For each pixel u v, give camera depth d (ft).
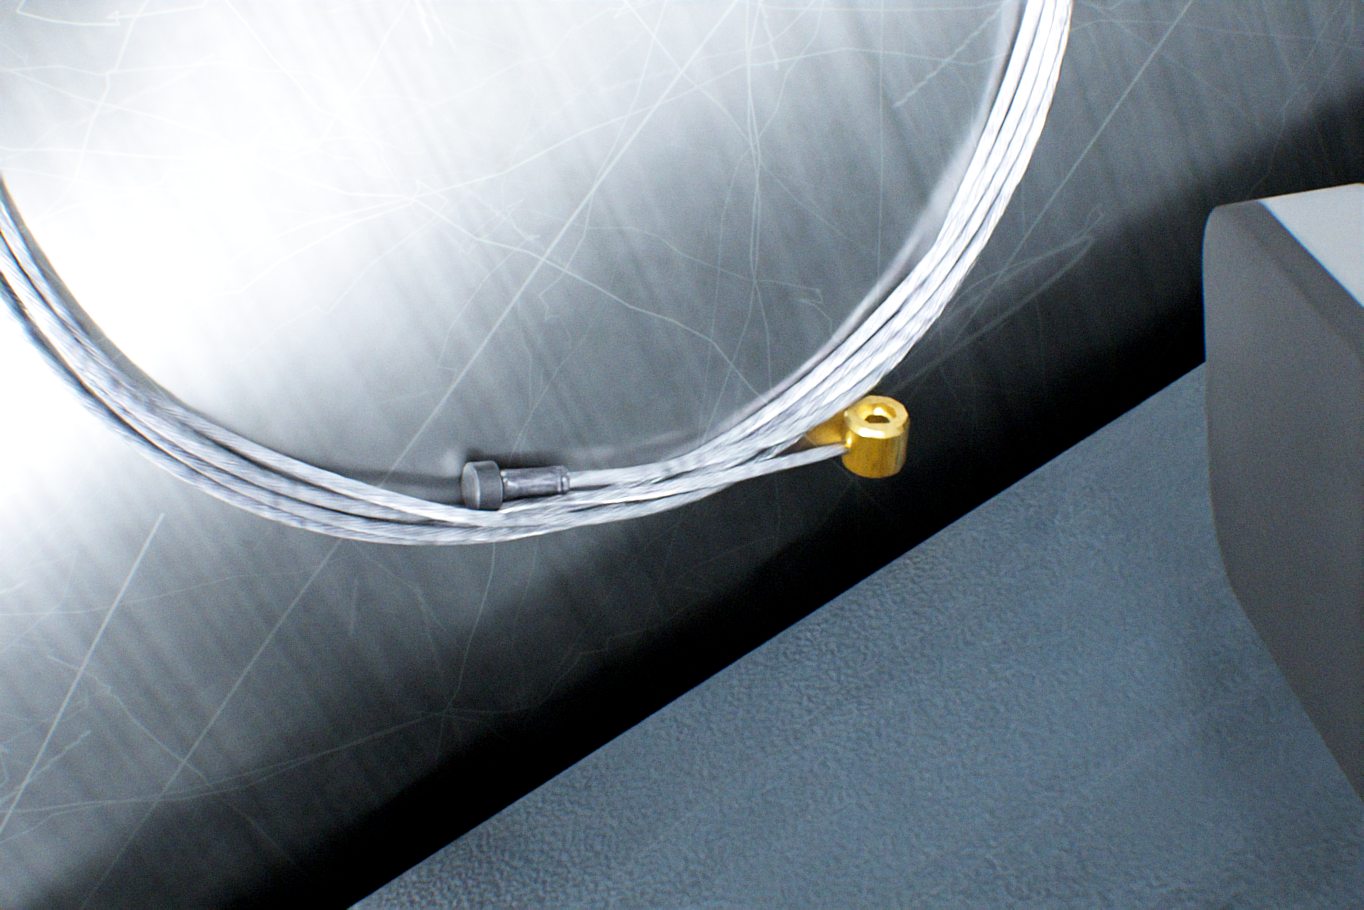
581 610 0.670
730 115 0.629
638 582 0.675
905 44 0.645
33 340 0.559
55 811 0.620
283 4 0.563
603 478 0.644
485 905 0.587
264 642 0.628
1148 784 0.524
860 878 0.537
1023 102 0.659
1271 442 0.308
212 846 0.645
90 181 0.559
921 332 0.674
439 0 0.580
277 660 0.632
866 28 0.638
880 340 0.672
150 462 0.593
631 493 0.649
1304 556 0.300
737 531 0.684
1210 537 0.596
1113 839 0.513
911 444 0.700
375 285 0.602
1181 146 0.702
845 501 0.697
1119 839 0.512
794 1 0.625
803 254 0.657
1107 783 0.530
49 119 0.549
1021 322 0.701
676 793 0.595
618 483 0.658
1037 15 0.651
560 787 0.619
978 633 0.601
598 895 0.572
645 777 0.607
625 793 0.605
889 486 0.703
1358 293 0.277
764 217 0.647
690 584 0.684
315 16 0.568
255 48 0.564
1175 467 0.630
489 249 0.613
